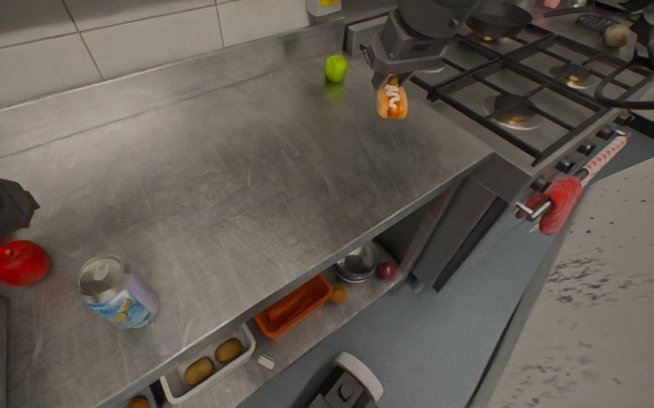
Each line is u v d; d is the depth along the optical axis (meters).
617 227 0.087
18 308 0.493
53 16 0.614
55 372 0.441
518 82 1.035
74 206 0.620
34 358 0.450
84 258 0.551
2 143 0.679
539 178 0.816
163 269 0.545
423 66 0.467
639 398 0.053
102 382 0.436
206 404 1.010
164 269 0.545
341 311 1.218
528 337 0.076
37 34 0.616
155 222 0.605
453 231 1.060
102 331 0.477
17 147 0.700
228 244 0.581
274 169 0.707
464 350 1.337
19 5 0.577
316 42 0.998
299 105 0.865
